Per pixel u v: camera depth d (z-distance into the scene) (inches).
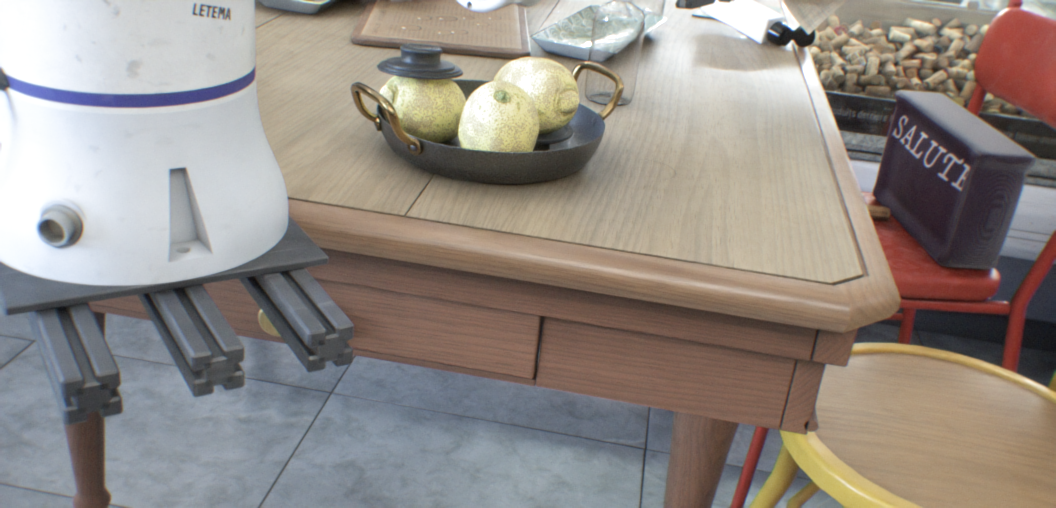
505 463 71.05
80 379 21.91
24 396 72.91
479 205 35.57
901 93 69.90
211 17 24.39
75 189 24.54
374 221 33.57
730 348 34.78
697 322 33.96
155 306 26.25
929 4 93.28
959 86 86.80
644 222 35.62
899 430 46.58
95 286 25.00
